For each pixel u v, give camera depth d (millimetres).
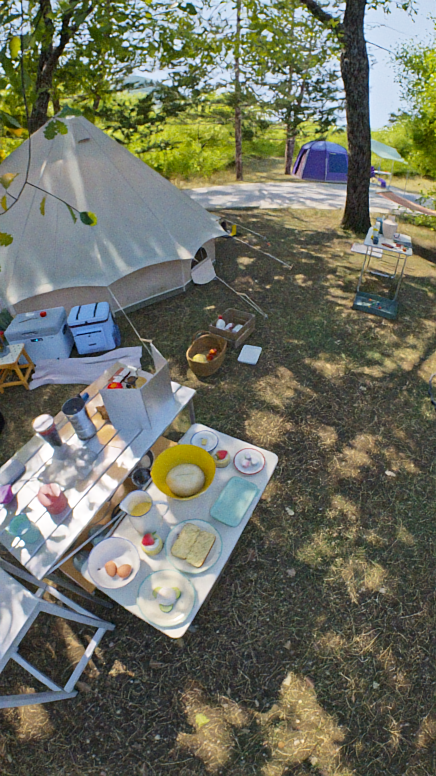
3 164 2798
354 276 4320
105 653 1160
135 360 2854
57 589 1383
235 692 1044
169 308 3610
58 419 1316
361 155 5110
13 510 973
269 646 1206
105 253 3122
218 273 4357
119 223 3273
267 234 5856
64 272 3006
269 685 1063
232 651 1192
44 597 1342
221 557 974
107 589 877
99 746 811
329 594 1385
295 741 850
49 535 917
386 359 2841
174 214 3743
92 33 1141
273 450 2110
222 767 775
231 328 3207
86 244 3074
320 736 858
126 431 1269
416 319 3417
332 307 3593
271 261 4707
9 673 1003
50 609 782
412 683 978
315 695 1006
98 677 1064
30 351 2745
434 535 1560
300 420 2306
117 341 3089
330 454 2066
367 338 3106
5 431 2228
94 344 2866
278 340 3082
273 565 1528
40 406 2443
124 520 1073
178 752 822
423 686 954
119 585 867
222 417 2347
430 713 845
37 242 2989
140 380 1465
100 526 1272
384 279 4286
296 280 4164
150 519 979
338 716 920
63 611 849
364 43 3639
